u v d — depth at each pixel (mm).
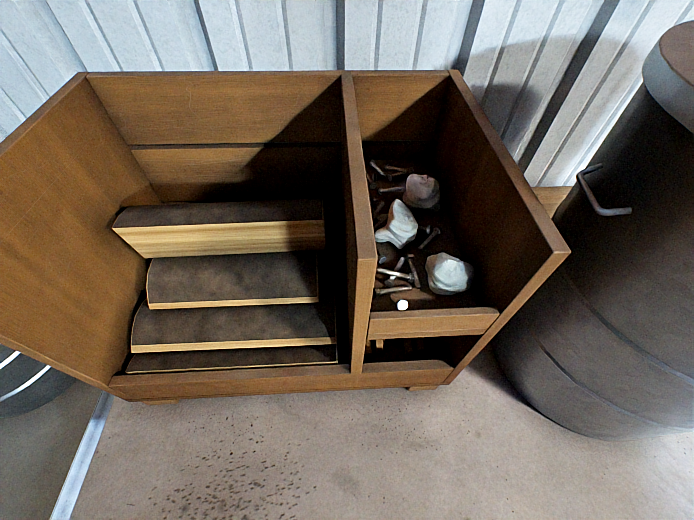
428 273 448
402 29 533
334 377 544
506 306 370
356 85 524
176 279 549
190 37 538
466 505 532
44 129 418
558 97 654
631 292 364
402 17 520
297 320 561
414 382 595
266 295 556
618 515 528
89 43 524
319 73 510
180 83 506
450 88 517
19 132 392
